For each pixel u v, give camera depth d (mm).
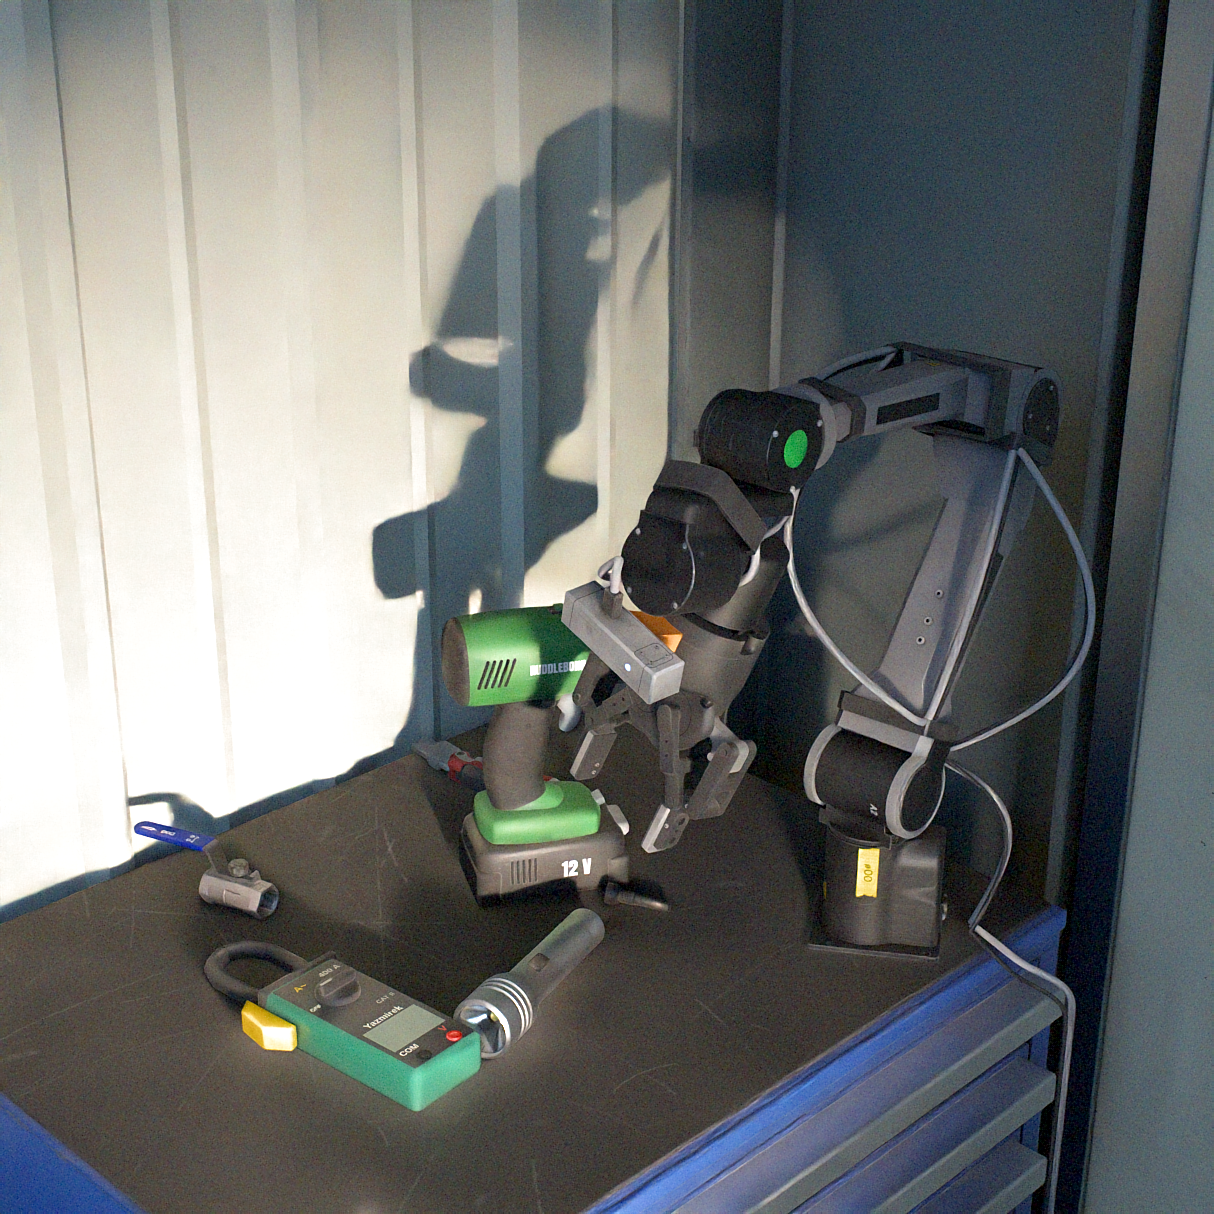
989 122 1715
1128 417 1554
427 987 1439
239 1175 1246
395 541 1744
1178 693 1595
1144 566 1580
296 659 1700
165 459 1550
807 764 1468
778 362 1954
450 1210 1217
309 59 1524
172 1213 1213
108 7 1411
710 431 1241
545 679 1490
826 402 1264
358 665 1753
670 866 1598
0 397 1435
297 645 1696
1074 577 1780
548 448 1847
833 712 2029
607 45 1758
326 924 1517
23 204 1400
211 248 1527
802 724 2065
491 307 1749
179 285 1514
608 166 1798
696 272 1842
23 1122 1302
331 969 1397
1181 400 1523
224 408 1576
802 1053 1366
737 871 1591
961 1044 1447
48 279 1419
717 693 1279
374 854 1615
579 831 1544
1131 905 1684
